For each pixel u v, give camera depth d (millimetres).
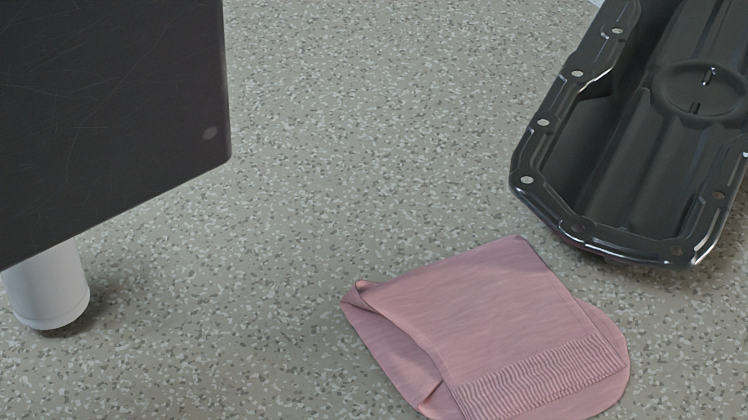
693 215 624
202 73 493
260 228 679
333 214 685
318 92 768
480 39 803
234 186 705
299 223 681
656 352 603
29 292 595
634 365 598
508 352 601
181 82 489
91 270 659
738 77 757
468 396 582
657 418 573
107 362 611
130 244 673
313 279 649
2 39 415
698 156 705
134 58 462
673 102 745
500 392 583
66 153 475
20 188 472
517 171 652
